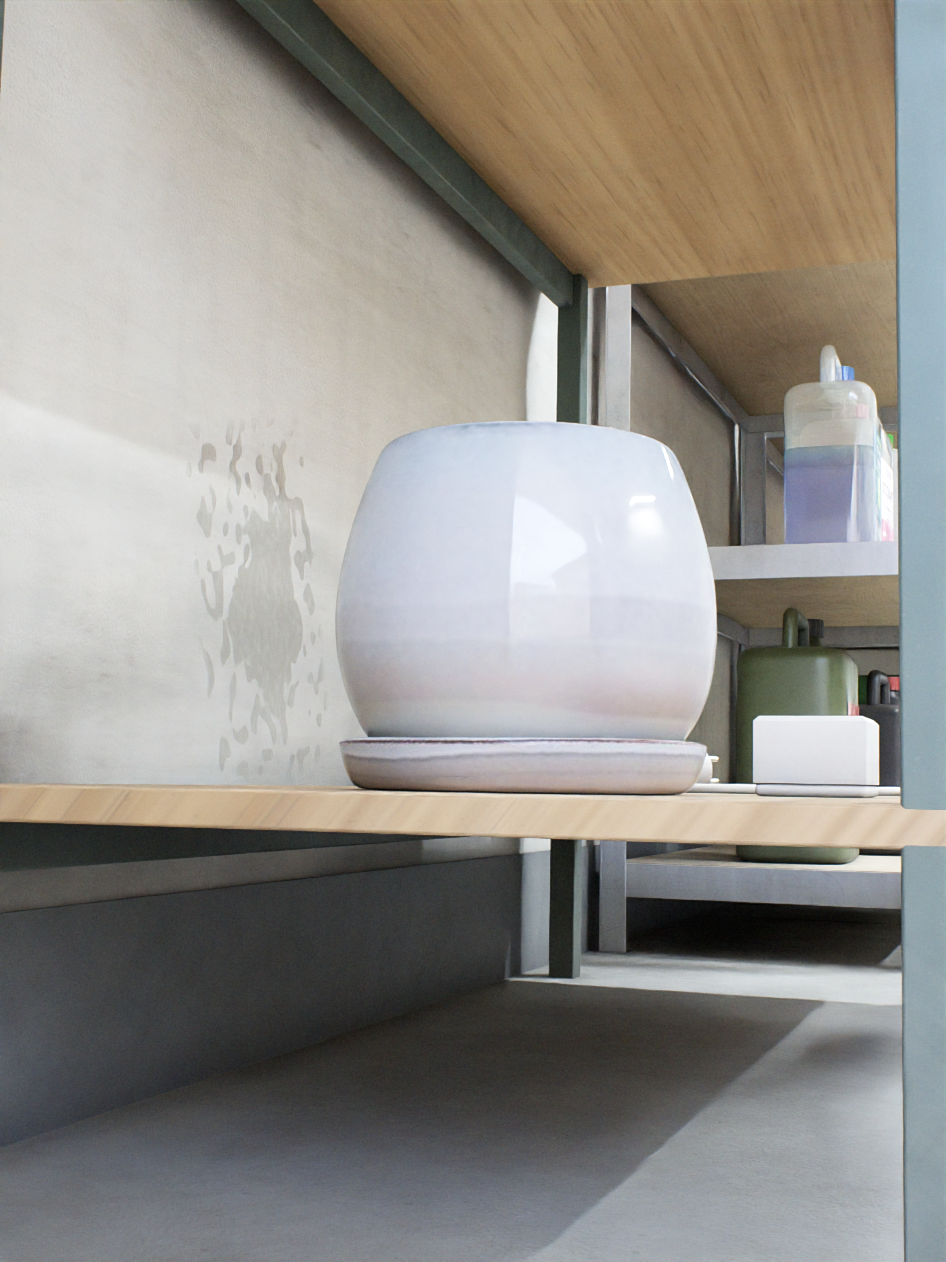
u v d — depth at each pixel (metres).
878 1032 1.445
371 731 0.856
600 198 1.637
